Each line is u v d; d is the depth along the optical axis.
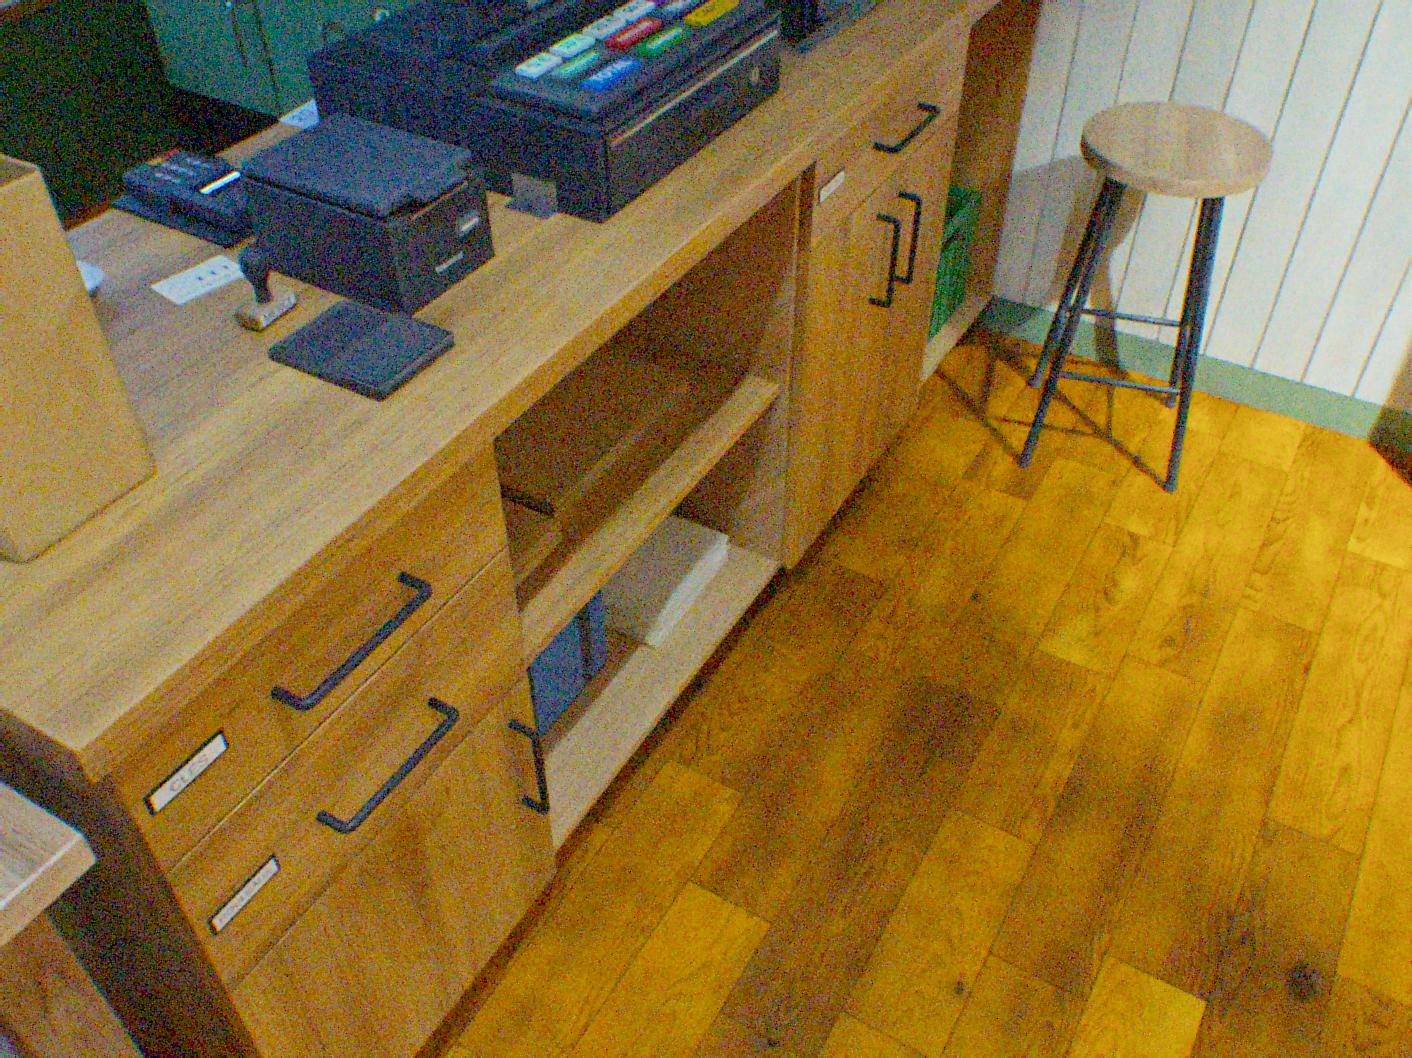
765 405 1.875
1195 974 1.705
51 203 0.900
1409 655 2.136
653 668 1.965
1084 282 2.261
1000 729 2.021
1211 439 2.580
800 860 1.841
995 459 2.534
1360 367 2.488
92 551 0.999
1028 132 2.559
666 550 2.077
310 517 1.029
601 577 1.590
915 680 2.098
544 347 1.212
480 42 1.436
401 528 1.123
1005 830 1.878
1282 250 2.432
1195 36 2.286
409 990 1.449
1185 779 1.946
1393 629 2.181
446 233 1.255
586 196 1.377
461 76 1.427
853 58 1.740
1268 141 2.148
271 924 1.160
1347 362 2.496
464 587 1.252
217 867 1.061
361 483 1.061
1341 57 2.183
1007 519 2.399
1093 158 2.132
